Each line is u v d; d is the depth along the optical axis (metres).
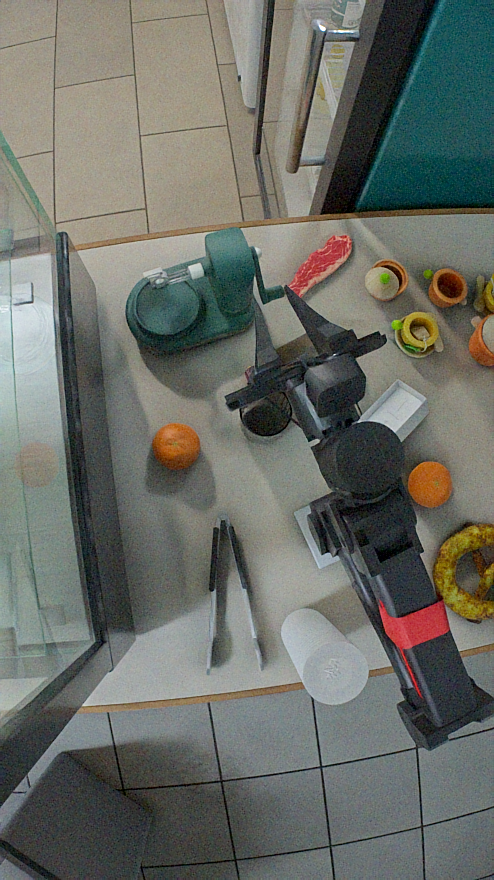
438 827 1.667
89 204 1.877
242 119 1.930
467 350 0.895
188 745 1.688
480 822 1.670
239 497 0.861
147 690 0.825
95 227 1.867
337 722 1.707
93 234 1.864
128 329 0.885
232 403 0.608
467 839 1.661
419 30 0.572
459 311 0.903
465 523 0.859
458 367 0.892
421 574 0.581
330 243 0.899
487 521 0.865
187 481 0.861
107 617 0.655
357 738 1.702
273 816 1.664
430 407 0.883
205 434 0.870
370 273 0.850
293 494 0.863
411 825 1.667
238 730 1.697
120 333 0.884
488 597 0.852
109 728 1.688
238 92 1.945
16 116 1.917
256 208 1.888
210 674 0.830
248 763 1.685
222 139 1.917
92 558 0.650
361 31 0.603
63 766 1.574
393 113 0.738
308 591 0.848
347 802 1.675
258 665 0.833
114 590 0.721
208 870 1.634
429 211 0.922
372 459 0.523
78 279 0.741
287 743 1.696
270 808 1.668
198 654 0.833
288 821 1.663
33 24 1.976
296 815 1.666
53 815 1.302
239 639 0.837
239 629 0.839
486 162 0.866
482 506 0.868
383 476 0.522
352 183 0.918
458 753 1.700
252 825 1.659
